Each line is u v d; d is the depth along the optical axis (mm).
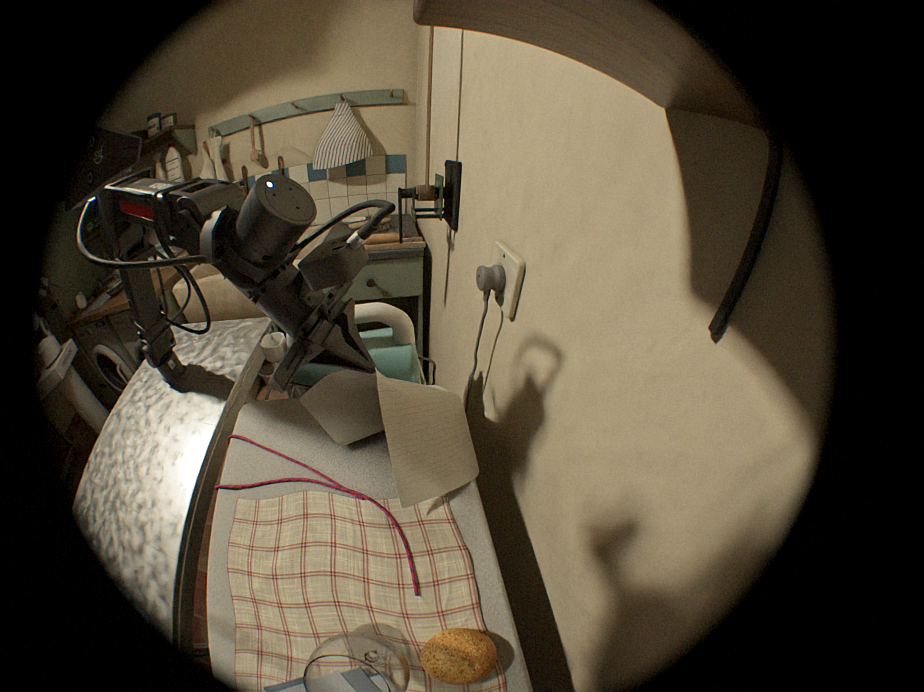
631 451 150
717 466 77
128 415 307
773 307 50
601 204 161
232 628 111
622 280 157
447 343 826
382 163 1138
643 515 126
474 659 118
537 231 262
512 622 167
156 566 129
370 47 721
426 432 297
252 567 186
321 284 195
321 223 1273
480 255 452
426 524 262
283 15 457
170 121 537
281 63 661
